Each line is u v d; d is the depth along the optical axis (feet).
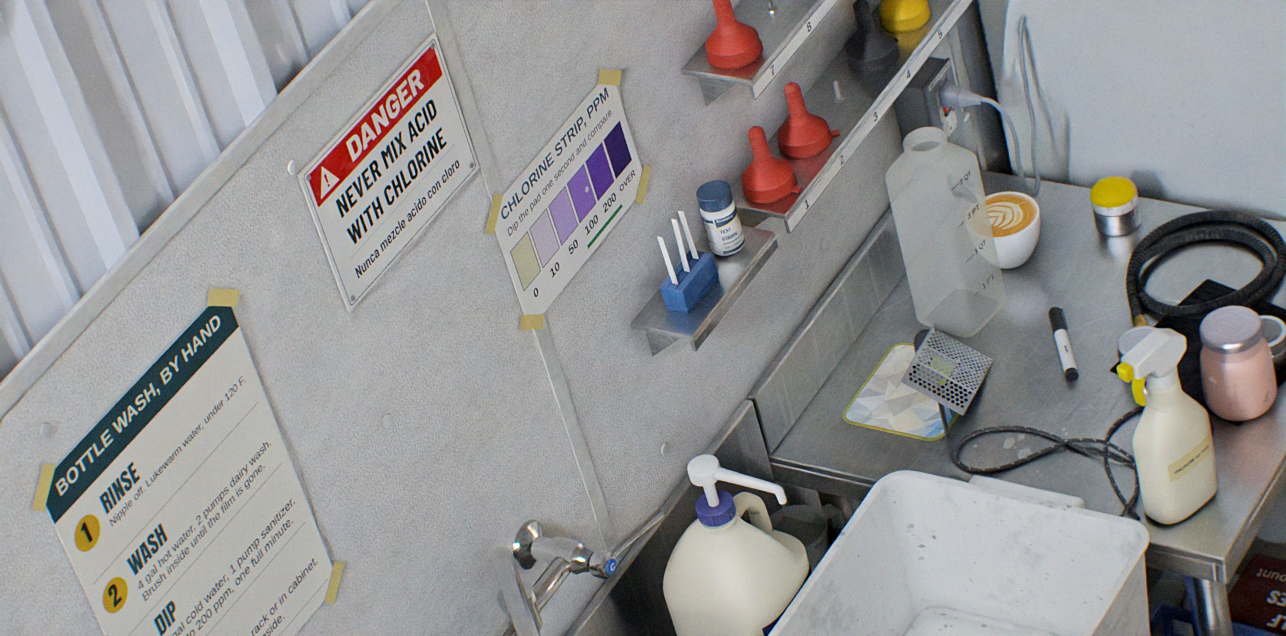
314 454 10.710
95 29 9.548
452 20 10.930
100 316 9.680
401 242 10.891
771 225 13.005
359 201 10.652
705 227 12.361
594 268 11.955
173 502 10.116
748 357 13.037
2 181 9.335
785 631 12.150
